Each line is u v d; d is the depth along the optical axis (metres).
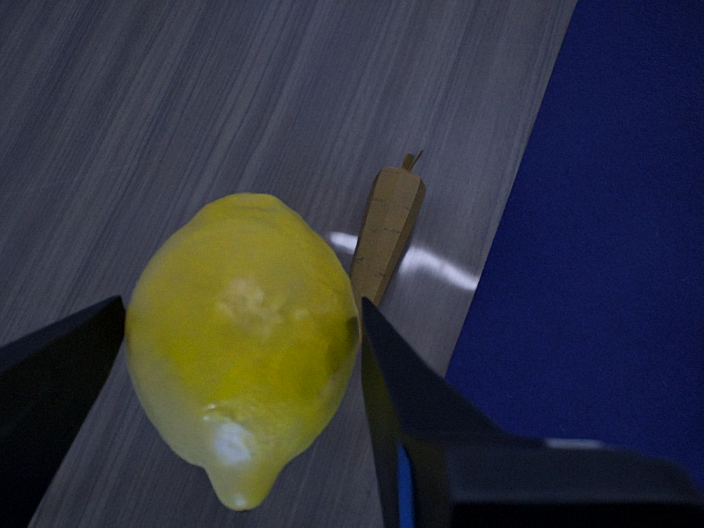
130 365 0.113
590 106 0.301
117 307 0.123
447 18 0.333
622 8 0.318
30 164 0.333
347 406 0.268
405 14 0.337
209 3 0.357
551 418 0.254
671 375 0.254
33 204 0.324
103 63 0.351
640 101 0.299
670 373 0.254
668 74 0.302
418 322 0.277
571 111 0.301
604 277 0.271
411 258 0.288
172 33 0.353
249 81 0.334
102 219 0.316
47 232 0.317
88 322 0.110
